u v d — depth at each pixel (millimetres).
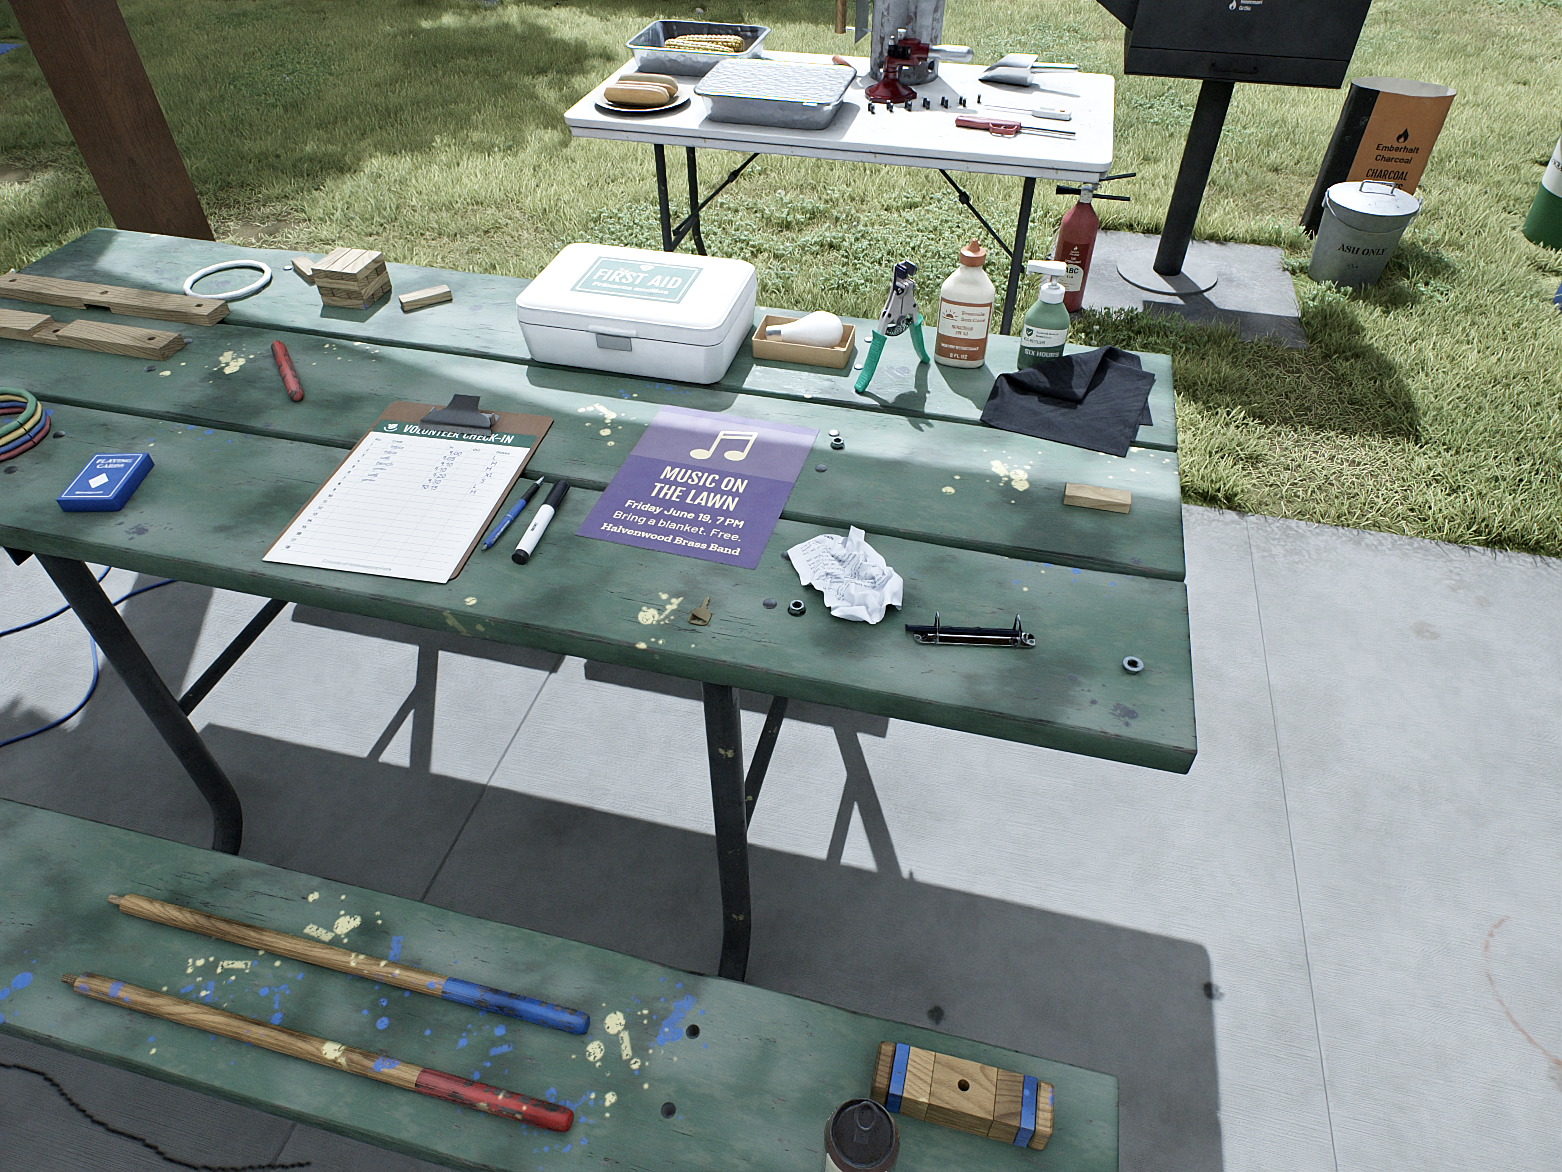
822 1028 1022
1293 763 1812
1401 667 1983
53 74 2100
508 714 1903
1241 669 1981
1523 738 1852
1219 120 2889
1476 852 1676
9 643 2045
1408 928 1577
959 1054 1003
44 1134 1363
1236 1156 1338
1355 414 2658
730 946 1450
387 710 1911
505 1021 1029
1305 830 1709
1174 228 3118
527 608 1037
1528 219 3444
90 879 1150
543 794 1768
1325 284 3064
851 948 1555
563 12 5528
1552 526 2203
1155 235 3468
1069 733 923
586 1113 963
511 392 1343
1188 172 3001
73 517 1150
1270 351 2902
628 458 1230
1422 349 2860
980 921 1588
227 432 1275
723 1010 1036
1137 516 1144
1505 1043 1445
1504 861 1664
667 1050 1007
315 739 1860
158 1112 1383
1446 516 2320
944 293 1321
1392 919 1588
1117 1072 1418
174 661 2007
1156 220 3498
